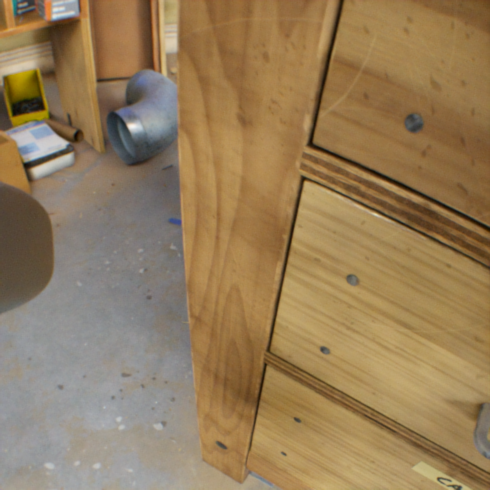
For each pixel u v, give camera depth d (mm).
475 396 282
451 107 162
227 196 258
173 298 932
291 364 368
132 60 1474
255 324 346
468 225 198
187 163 253
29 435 696
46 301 863
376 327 282
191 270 335
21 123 1195
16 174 976
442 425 324
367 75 168
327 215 235
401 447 378
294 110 196
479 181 180
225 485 719
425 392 306
